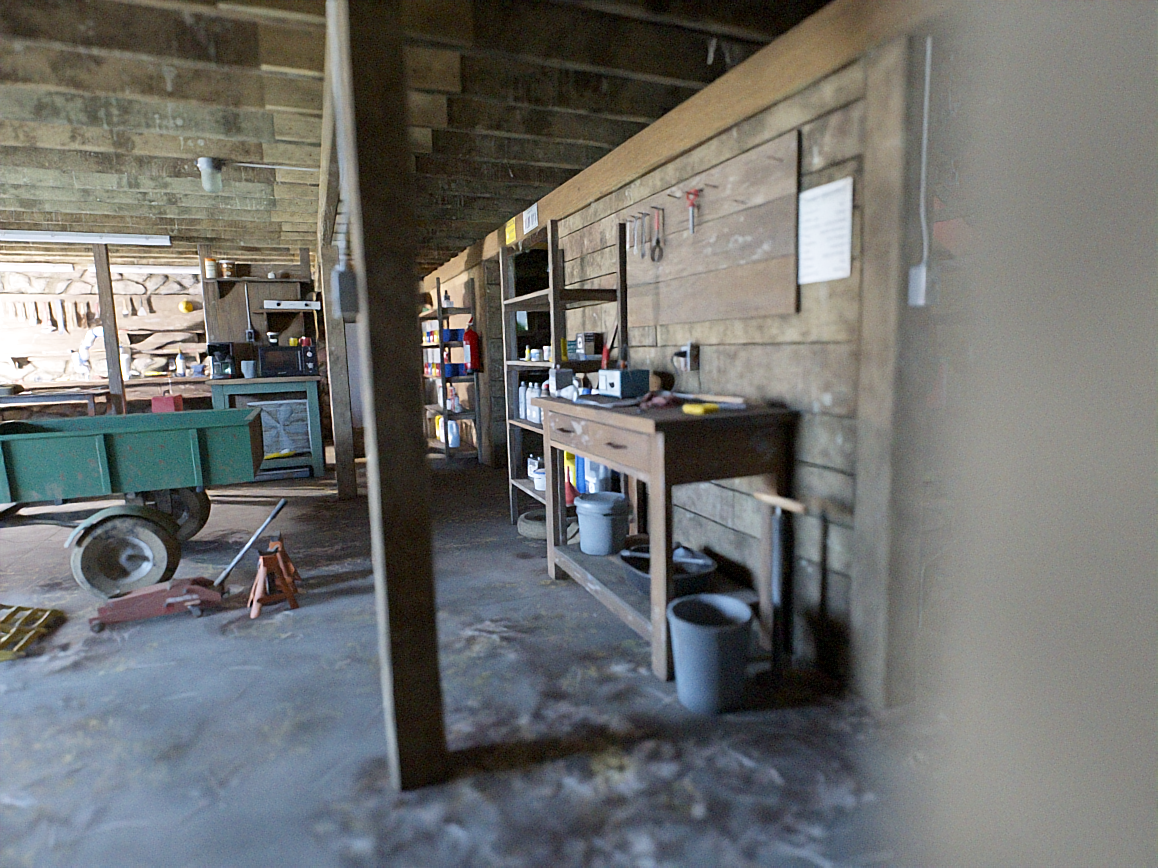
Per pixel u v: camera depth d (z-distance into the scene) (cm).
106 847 147.2
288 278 595.0
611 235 336.7
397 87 144.6
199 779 170.0
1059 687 10.9
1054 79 10.1
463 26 207.4
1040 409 10.8
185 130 284.7
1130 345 9.5
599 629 253.6
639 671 219.2
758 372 234.3
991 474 11.6
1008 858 12.0
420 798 160.4
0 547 389.4
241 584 314.7
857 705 195.3
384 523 153.5
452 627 259.1
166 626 267.8
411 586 157.7
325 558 351.2
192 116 285.2
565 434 279.7
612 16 231.6
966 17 11.4
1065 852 11.0
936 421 12.6
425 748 163.5
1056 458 10.6
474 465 622.2
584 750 177.7
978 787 12.4
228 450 313.9
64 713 203.7
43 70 233.0
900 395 180.4
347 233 536.9
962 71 11.5
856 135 185.6
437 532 395.6
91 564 286.4
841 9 183.6
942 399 12.4
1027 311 10.8
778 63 208.5
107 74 240.3
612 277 339.7
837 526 203.8
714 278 250.9
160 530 295.3
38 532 421.4
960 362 12.0
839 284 195.7
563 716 194.4
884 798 155.3
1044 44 10.2
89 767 176.3
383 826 151.3
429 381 876.8
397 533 155.0
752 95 221.3
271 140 298.2
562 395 286.7
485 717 194.7
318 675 223.4
